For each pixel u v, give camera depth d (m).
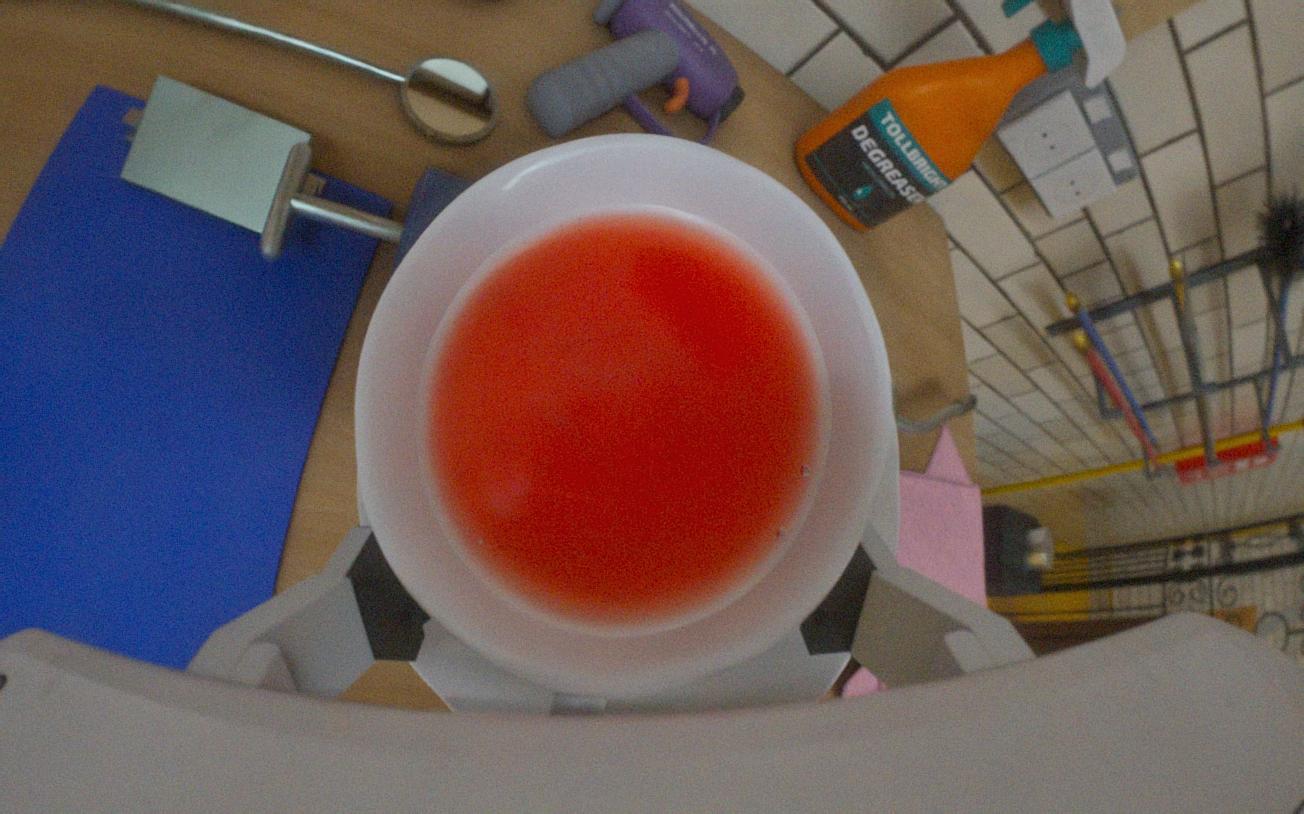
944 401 0.481
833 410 0.102
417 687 0.197
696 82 0.330
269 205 0.191
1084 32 0.236
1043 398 1.048
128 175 0.160
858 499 0.084
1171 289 0.589
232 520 0.170
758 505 0.099
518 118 0.280
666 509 0.100
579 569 0.096
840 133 0.374
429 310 0.109
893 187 0.387
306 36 0.220
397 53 0.247
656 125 0.311
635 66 0.294
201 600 0.158
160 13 0.176
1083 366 0.882
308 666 0.074
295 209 0.179
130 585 0.144
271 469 0.182
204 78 0.188
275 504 0.180
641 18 0.307
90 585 0.134
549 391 0.109
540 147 0.284
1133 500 1.876
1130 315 0.694
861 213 0.422
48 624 0.121
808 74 0.458
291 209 0.178
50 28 0.141
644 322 0.114
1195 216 0.463
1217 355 0.724
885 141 0.356
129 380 0.156
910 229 0.522
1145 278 0.602
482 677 0.120
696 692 0.120
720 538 0.097
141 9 0.170
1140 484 1.626
